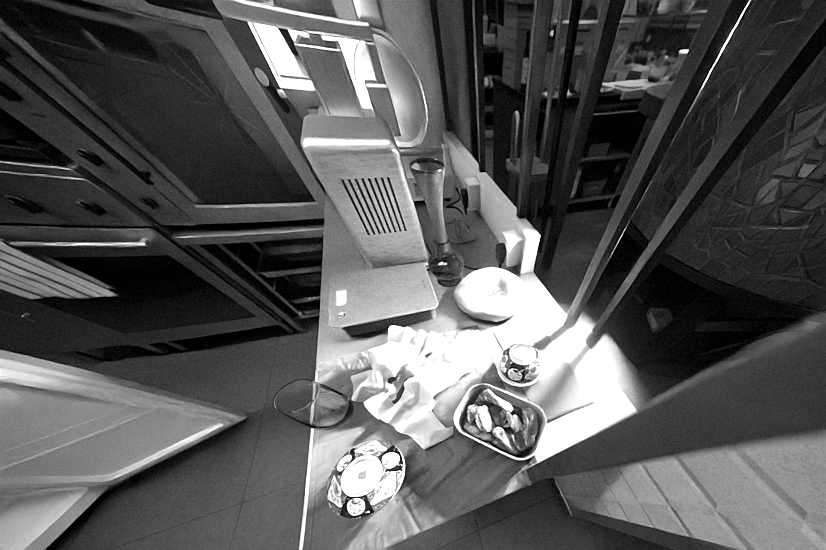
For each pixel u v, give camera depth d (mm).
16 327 1208
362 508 279
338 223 781
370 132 428
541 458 382
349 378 452
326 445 380
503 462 375
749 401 56
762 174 623
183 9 411
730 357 1301
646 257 432
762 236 670
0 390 761
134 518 1062
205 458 1194
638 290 1615
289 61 620
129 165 877
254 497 1105
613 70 2330
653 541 515
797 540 273
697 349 1253
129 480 1122
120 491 1116
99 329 1269
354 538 315
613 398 450
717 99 673
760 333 1411
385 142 420
